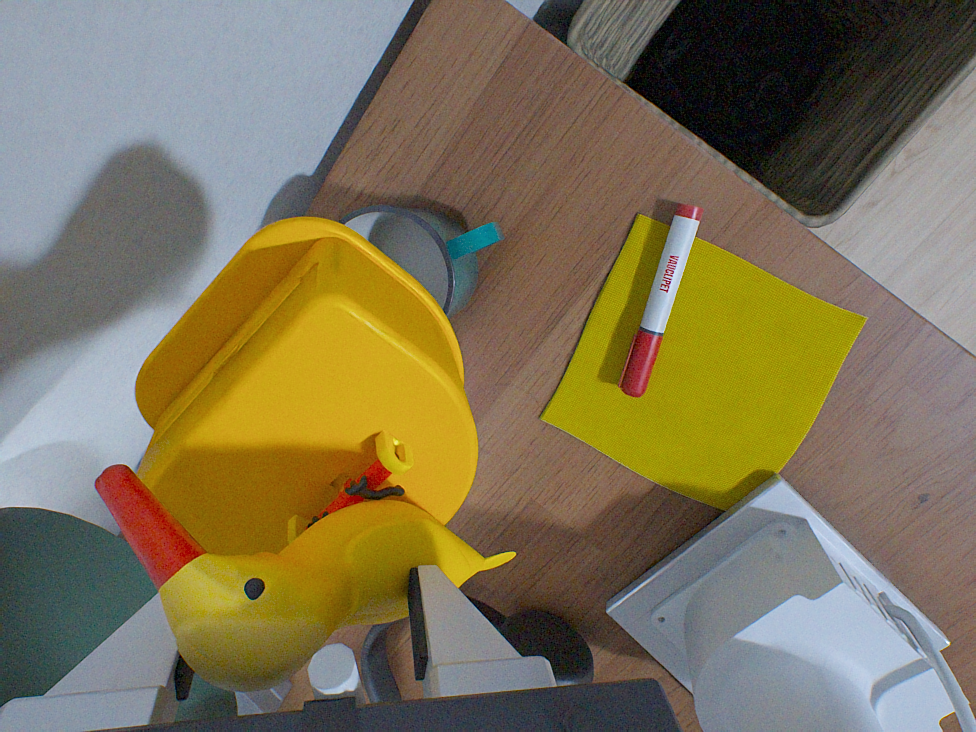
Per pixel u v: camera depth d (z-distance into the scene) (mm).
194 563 111
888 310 396
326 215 456
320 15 344
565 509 475
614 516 469
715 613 406
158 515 113
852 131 704
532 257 433
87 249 308
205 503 166
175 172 327
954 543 424
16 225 261
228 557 116
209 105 315
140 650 114
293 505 174
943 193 1017
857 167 622
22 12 206
